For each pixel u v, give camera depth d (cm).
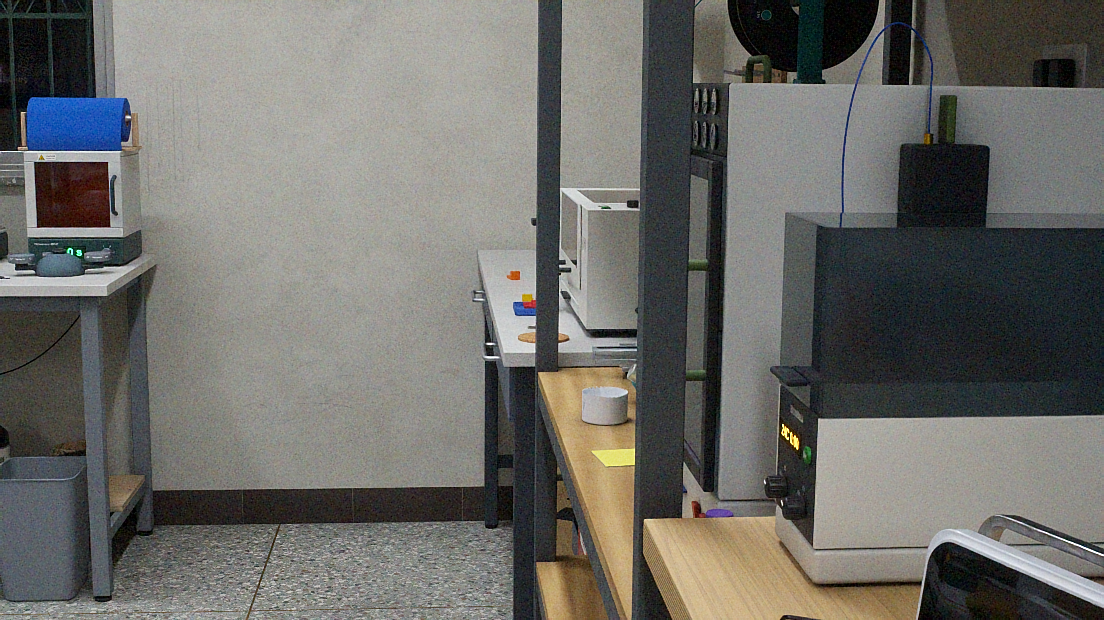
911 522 94.7
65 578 324.8
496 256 362.3
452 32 369.0
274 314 376.6
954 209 120.1
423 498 388.2
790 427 100.3
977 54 200.2
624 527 147.2
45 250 340.3
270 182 371.0
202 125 367.2
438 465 387.1
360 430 383.6
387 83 369.6
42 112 339.2
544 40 218.7
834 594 94.4
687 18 107.0
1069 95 122.8
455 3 367.9
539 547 231.6
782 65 194.1
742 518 111.0
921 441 93.8
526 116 374.2
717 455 141.6
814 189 122.2
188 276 373.0
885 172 122.5
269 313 376.5
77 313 372.0
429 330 380.9
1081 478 95.3
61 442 377.0
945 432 93.9
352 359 380.4
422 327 380.7
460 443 386.6
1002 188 123.6
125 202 344.1
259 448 382.0
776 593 94.5
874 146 122.0
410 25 367.8
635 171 379.0
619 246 244.1
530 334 246.5
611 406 191.1
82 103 341.0
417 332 380.8
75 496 323.0
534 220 360.9
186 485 381.8
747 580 97.0
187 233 371.2
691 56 107.5
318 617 318.5
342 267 376.2
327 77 368.0
